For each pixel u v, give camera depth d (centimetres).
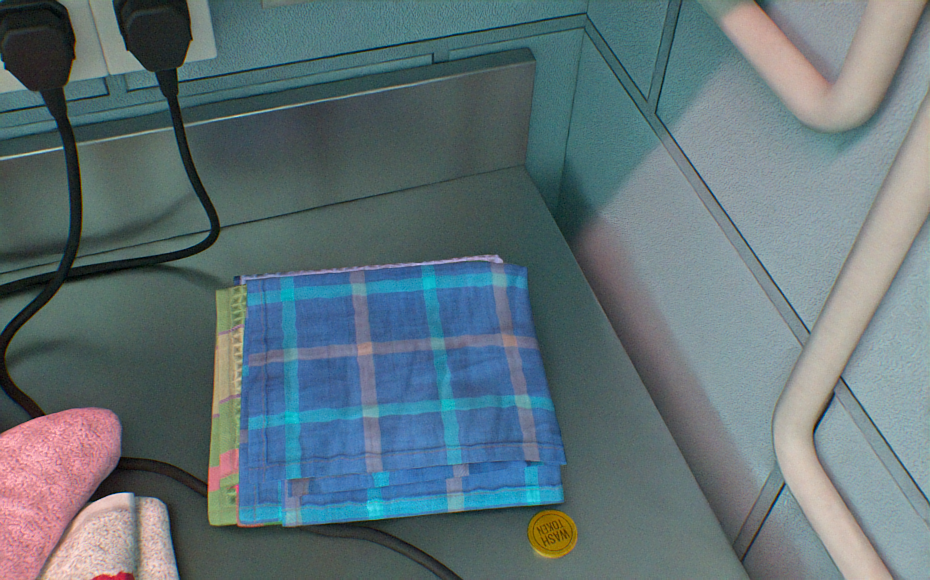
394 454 52.7
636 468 55.3
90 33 50.9
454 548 51.7
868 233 39.2
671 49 55.5
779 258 49.6
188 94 59.8
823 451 49.6
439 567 50.3
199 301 61.7
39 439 48.8
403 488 52.3
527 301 60.1
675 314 62.3
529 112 67.5
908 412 42.6
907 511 44.2
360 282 59.4
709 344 58.8
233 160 62.0
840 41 41.6
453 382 55.6
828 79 42.9
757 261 51.7
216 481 52.5
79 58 51.7
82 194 60.1
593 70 66.2
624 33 60.6
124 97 58.5
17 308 60.8
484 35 64.0
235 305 59.3
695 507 53.8
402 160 66.8
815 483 48.3
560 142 73.6
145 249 64.4
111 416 51.6
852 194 43.0
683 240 59.1
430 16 61.6
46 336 59.5
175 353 59.1
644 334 67.6
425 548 51.6
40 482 47.6
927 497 42.6
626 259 67.7
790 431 48.6
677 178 58.1
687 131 55.8
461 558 51.3
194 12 52.0
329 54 61.1
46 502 47.1
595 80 66.2
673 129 57.3
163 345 59.4
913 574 44.8
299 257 64.5
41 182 58.5
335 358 56.3
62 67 49.2
